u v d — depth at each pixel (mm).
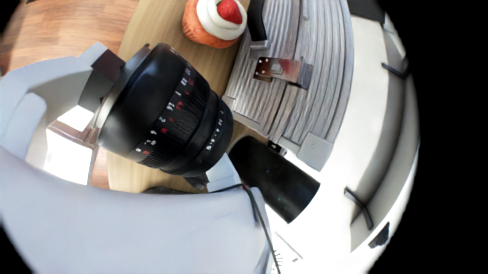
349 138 204
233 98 182
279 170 184
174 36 131
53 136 119
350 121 203
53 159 127
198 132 56
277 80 122
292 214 134
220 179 81
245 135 282
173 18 118
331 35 56
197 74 58
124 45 109
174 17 118
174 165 62
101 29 486
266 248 53
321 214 230
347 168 196
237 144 267
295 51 98
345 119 220
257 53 143
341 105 62
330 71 68
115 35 561
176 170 66
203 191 309
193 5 82
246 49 163
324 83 76
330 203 216
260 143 253
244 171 233
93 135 206
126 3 469
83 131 189
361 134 163
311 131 90
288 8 89
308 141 90
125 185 188
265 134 134
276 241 330
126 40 107
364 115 153
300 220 290
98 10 393
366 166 131
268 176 191
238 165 248
